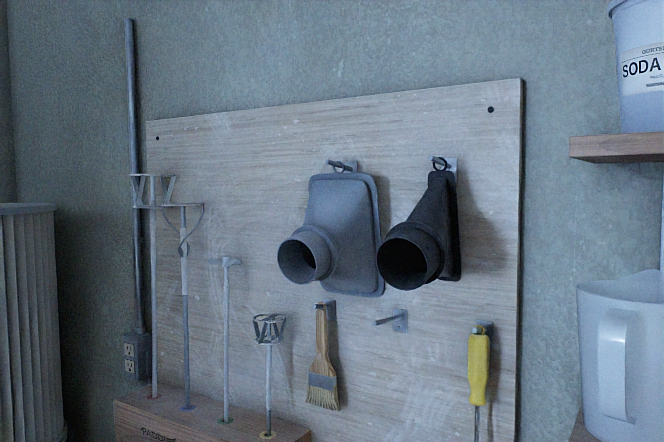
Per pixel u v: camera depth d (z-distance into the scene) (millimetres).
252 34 969
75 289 1357
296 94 922
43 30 1358
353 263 779
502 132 713
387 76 822
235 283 1012
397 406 832
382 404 847
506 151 712
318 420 922
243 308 1004
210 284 1050
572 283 693
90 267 1312
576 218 685
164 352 1145
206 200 1041
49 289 1183
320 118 876
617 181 656
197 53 1052
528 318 728
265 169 950
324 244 731
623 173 652
